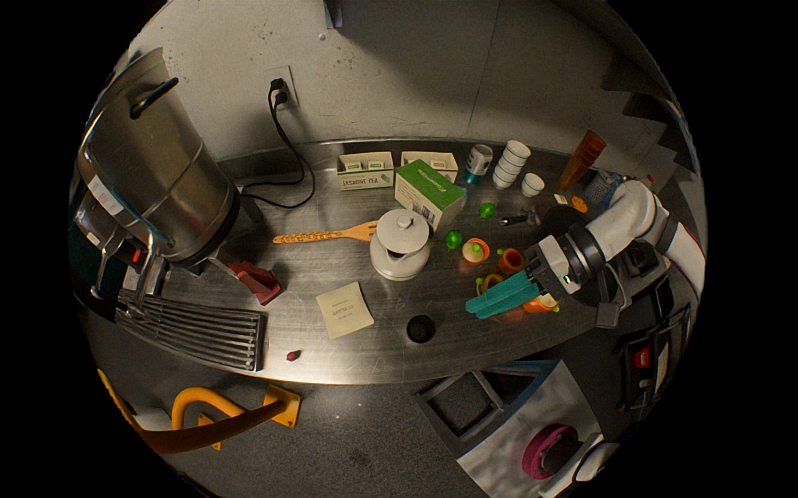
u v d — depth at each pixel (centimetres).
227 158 52.0
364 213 52.4
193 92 32.9
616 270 41.2
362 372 32.9
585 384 85.2
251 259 44.7
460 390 97.0
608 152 56.1
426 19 29.1
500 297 22.8
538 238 49.1
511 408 35.5
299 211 52.7
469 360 33.9
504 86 42.1
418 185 42.9
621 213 12.5
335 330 35.9
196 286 39.6
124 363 66.2
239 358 30.1
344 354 34.7
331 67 37.9
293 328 36.8
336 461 71.8
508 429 30.3
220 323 35.3
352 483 63.2
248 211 46.3
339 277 43.1
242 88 37.3
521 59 34.5
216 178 30.7
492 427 32.9
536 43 29.6
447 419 87.6
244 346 33.4
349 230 48.6
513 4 22.3
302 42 31.4
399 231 33.6
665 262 46.1
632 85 21.0
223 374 93.3
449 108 49.2
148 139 14.3
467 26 29.7
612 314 10.8
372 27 30.6
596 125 46.7
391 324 38.0
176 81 13.8
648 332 75.0
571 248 16.3
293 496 50.6
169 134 17.7
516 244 48.0
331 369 33.0
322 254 46.0
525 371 50.6
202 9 14.8
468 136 56.9
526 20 25.0
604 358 92.4
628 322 81.7
